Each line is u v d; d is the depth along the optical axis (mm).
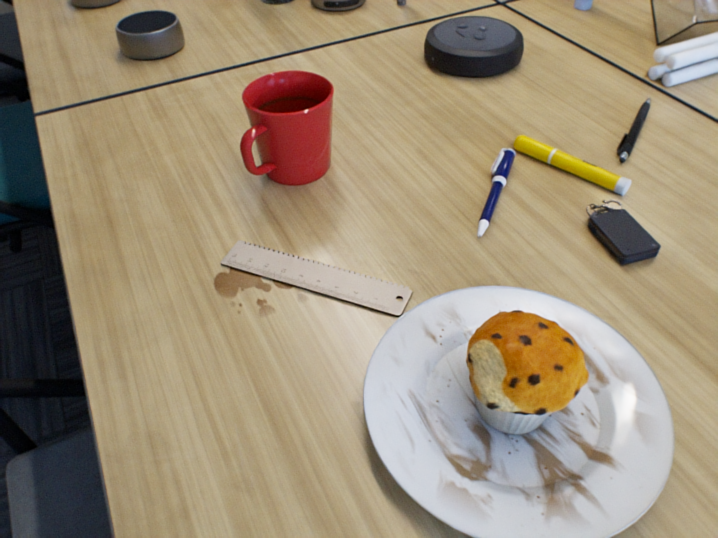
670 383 418
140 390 429
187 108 720
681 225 537
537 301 457
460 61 734
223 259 521
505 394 346
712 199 563
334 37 853
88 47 857
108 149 660
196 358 448
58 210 584
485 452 380
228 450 392
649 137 642
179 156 646
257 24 896
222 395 423
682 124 658
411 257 519
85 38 880
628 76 741
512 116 682
